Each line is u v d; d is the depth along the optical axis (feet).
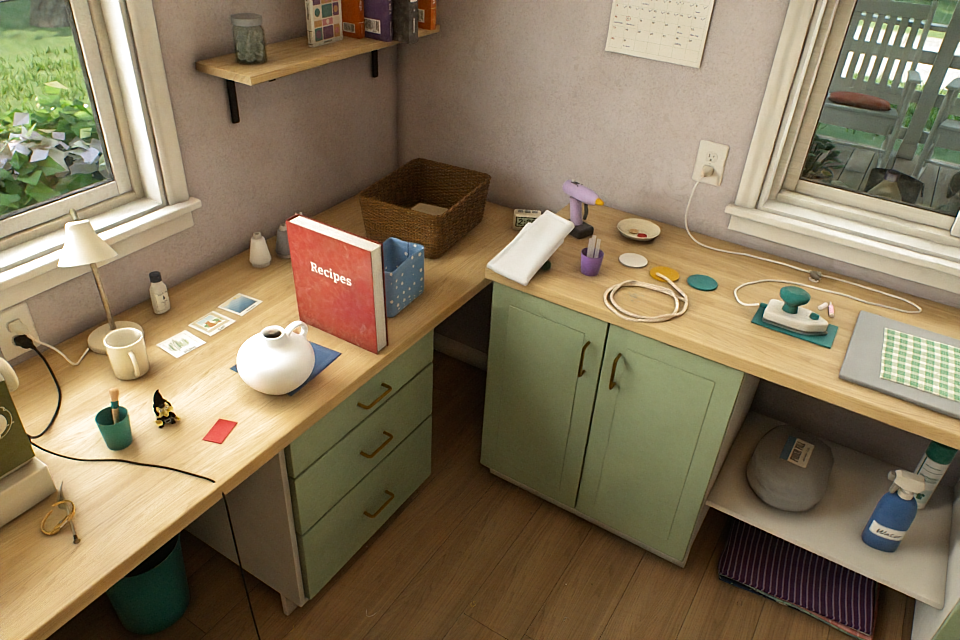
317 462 5.644
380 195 7.552
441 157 8.516
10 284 5.146
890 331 5.787
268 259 6.903
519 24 7.221
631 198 7.435
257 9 6.333
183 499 4.509
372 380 5.937
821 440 7.364
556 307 6.238
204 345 5.839
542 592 6.909
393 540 7.327
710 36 6.314
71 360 5.594
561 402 6.715
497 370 6.985
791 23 5.890
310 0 6.325
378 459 6.493
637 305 6.003
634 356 6.024
